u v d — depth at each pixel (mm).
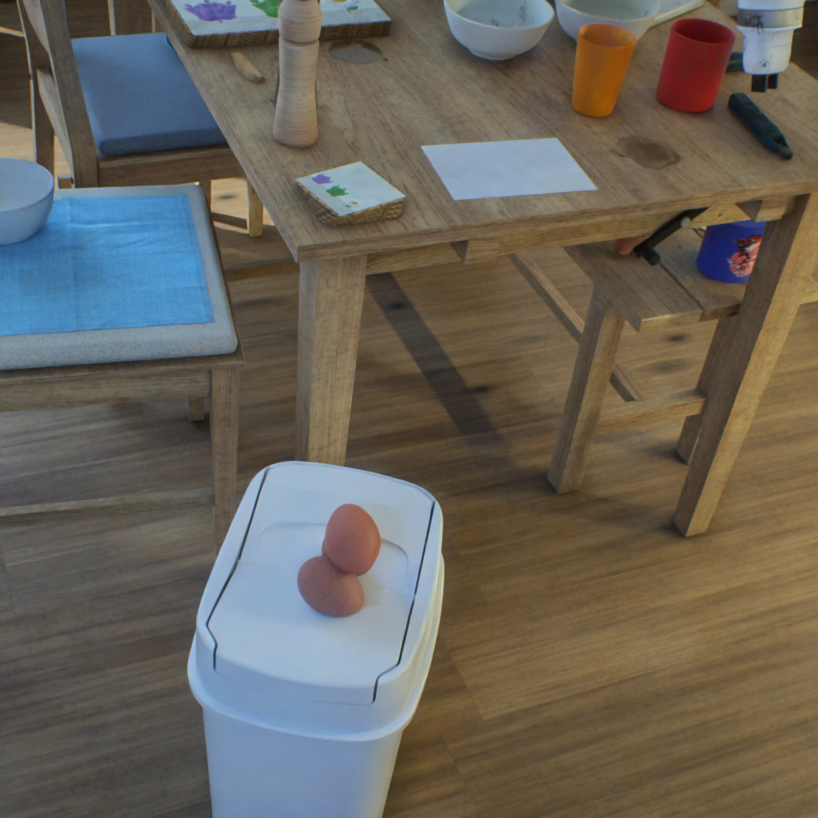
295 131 1377
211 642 1217
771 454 2215
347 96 1505
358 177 1320
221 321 1574
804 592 1956
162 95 2048
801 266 1666
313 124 1385
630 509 2068
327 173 1320
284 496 1394
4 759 1588
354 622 1267
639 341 2450
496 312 2481
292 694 1212
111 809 1548
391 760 1350
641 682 1785
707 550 2009
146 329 1546
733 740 1721
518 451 2155
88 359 1514
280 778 1328
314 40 1327
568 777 1648
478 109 1512
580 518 2039
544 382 2316
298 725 1242
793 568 1996
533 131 1480
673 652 1834
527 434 2194
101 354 1515
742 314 1759
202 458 2064
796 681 1814
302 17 1290
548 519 2030
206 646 1219
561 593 1905
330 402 1497
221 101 1463
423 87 1545
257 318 2387
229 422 1630
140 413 2138
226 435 1645
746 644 1861
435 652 1792
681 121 1540
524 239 1466
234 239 2598
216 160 2007
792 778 1681
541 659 1800
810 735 1740
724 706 1765
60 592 1812
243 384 2227
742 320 1762
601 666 1801
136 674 1711
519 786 1630
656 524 2045
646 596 1917
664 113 1553
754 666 1828
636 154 1457
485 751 1668
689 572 1966
